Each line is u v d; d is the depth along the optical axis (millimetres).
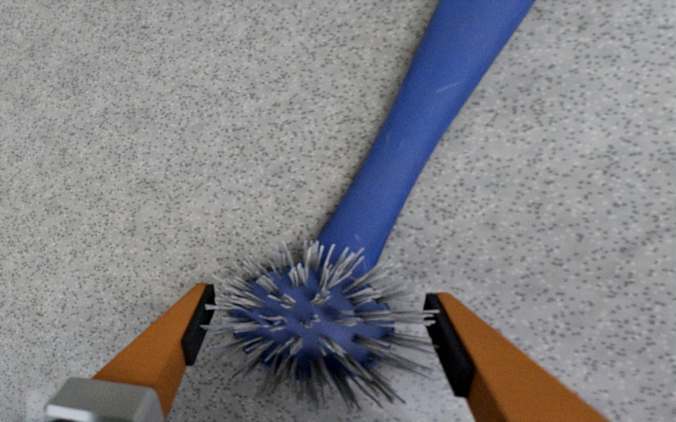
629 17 126
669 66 121
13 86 198
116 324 162
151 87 174
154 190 166
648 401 111
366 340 109
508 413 68
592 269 119
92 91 183
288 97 155
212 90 165
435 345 93
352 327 116
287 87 156
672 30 122
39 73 194
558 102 128
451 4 128
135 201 168
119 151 174
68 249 174
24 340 173
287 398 139
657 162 119
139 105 174
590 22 129
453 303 100
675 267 114
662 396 110
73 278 171
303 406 137
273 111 156
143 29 180
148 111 173
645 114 121
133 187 169
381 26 149
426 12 145
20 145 191
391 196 128
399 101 132
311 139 150
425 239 134
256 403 141
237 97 161
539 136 129
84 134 181
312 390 110
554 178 126
